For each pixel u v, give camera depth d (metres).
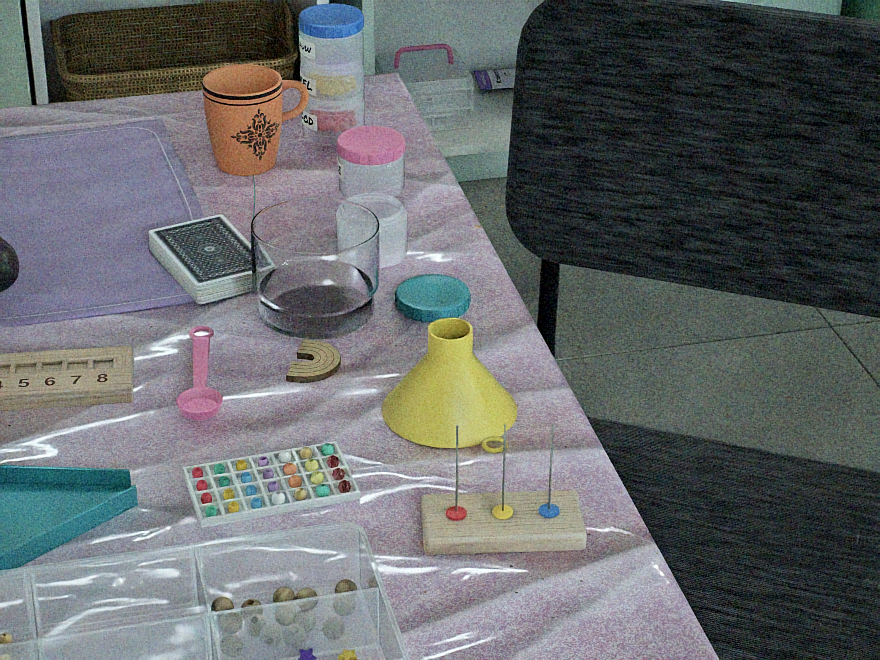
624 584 1.028
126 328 1.254
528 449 1.137
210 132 1.436
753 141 1.539
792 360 2.647
